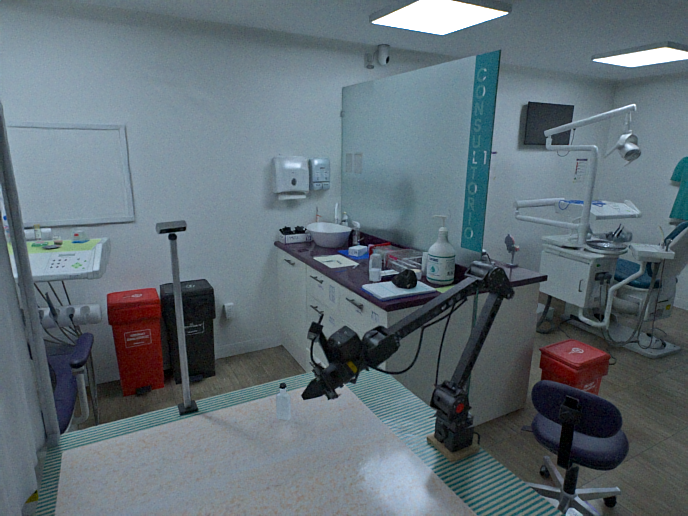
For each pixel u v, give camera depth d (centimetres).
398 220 303.2
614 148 362.4
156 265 316.0
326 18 280.8
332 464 126.6
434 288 240.5
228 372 332.4
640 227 510.8
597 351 263.4
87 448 131.9
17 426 109.3
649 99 487.9
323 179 354.3
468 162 238.6
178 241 319.5
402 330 112.4
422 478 121.7
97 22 267.5
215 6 259.6
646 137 494.8
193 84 300.7
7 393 105.9
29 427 122.4
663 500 215.6
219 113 313.0
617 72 459.8
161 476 121.2
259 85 321.8
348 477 121.7
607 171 537.5
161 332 328.6
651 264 358.5
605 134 528.6
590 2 244.2
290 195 345.3
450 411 125.1
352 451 132.1
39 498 113.5
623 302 371.0
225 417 147.9
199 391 306.1
